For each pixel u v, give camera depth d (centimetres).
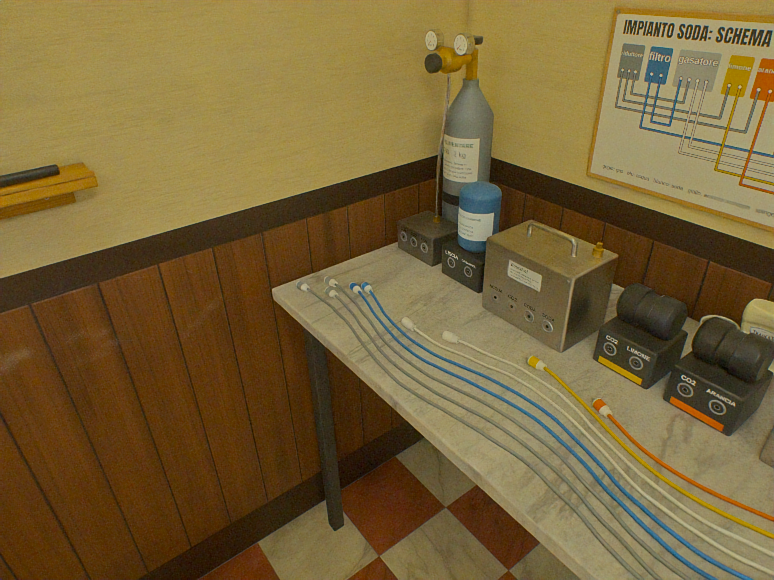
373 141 125.0
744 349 77.2
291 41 103.8
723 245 98.4
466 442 80.8
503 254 100.8
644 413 84.9
